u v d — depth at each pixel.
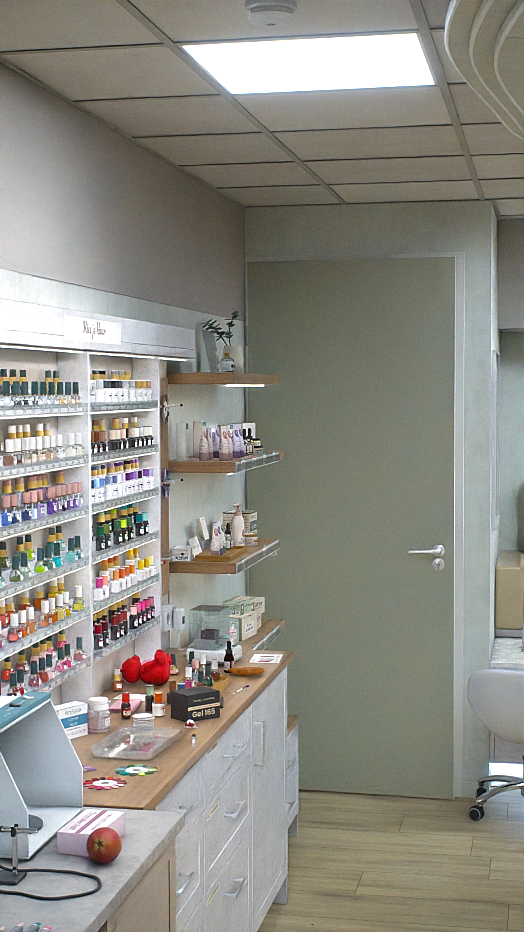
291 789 5.658
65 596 3.803
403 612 6.315
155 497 4.641
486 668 6.323
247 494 6.485
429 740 6.317
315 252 6.368
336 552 6.377
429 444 6.244
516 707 5.842
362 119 4.351
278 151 4.926
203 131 4.541
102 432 4.103
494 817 6.067
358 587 6.360
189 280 5.436
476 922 4.877
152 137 4.617
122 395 4.269
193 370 5.523
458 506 6.301
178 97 3.986
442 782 6.312
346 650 6.390
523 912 4.968
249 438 5.584
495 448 6.385
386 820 6.032
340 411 6.337
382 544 6.322
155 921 2.965
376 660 6.358
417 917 4.925
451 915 4.943
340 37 3.316
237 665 4.771
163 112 4.226
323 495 6.378
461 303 6.249
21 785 3.144
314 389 6.361
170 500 5.197
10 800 2.792
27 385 3.503
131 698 4.253
